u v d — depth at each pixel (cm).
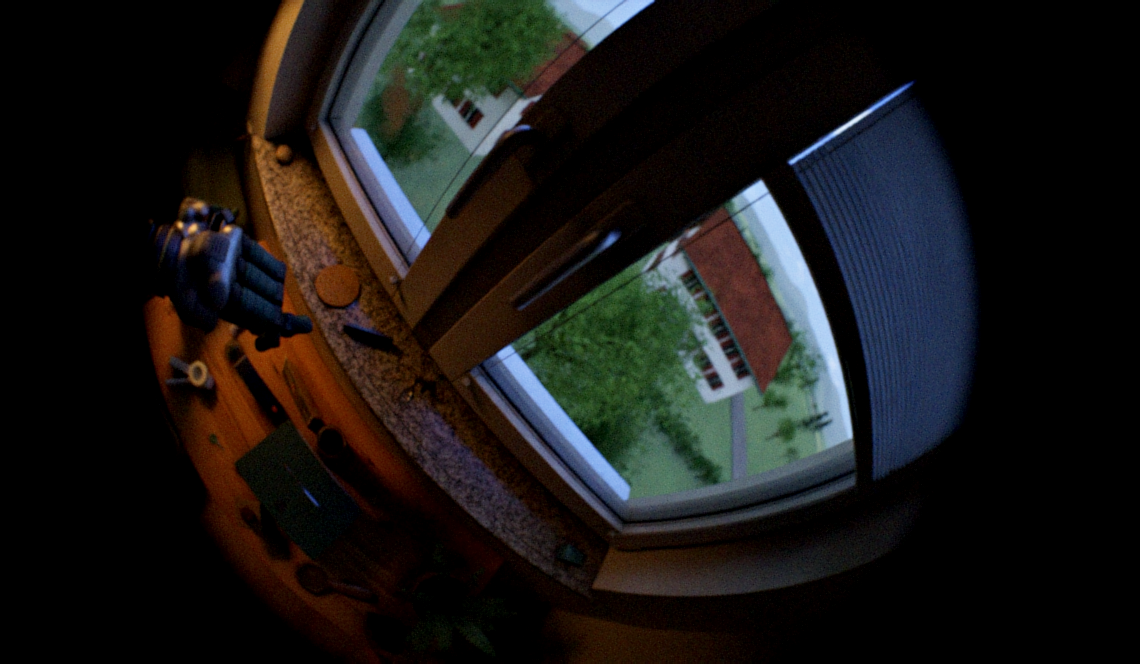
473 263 41.2
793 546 31.0
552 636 79.0
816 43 12.2
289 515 31.2
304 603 45.1
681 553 47.9
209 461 24.8
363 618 31.2
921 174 10.2
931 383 14.7
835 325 19.9
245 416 37.6
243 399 38.7
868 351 19.2
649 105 23.5
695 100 21.4
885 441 20.0
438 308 48.9
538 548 50.3
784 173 17.8
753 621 36.2
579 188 30.4
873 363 19.5
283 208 41.9
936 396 14.1
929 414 15.1
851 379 19.3
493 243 38.3
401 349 52.6
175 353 25.3
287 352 52.4
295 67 31.0
